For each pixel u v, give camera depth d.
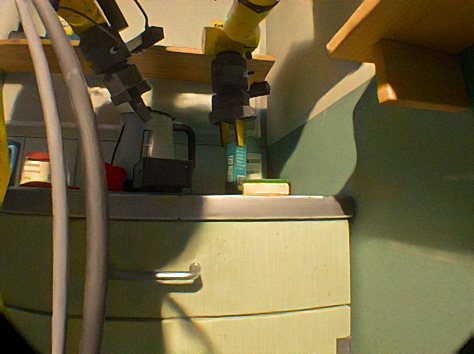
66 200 0.078
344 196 0.423
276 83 0.919
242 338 0.357
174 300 0.353
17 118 0.864
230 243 0.384
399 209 0.323
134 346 0.329
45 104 0.082
